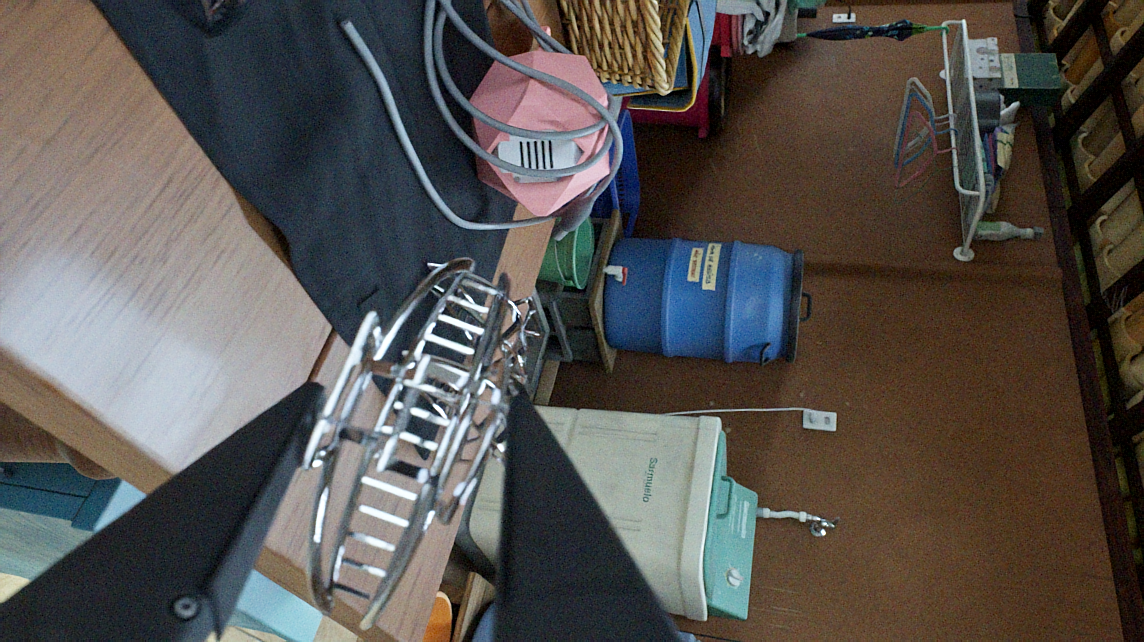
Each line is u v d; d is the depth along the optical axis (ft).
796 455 9.149
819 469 9.000
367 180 1.154
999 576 8.002
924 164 10.467
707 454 7.246
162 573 0.405
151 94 0.764
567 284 8.629
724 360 9.406
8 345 0.643
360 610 1.246
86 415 0.728
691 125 12.260
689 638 6.923
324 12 1.022
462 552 8.220
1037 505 8.367
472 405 0.608
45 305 0.672
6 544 2.494
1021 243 10.453
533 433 0.582
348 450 1.170
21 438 1.602
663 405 9.836
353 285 1.141
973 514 8.417
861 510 8.637
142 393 0.782
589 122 1.407
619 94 3.947
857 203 11.340
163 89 0.774
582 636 0.396
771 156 12.206
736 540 8.193
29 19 0.639
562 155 1.383
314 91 1.008
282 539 1.028
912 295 10.232
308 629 2.883
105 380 0.738
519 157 1.385
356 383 0.600
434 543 1.500
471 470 0.560
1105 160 10.947
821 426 9.286
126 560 0.411
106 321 0.734
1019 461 8.684
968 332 9.768
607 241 9.460
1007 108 10.870
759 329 8.841
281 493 0.516
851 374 9.675
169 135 0.790
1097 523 8.159
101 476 1.605
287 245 0.990
